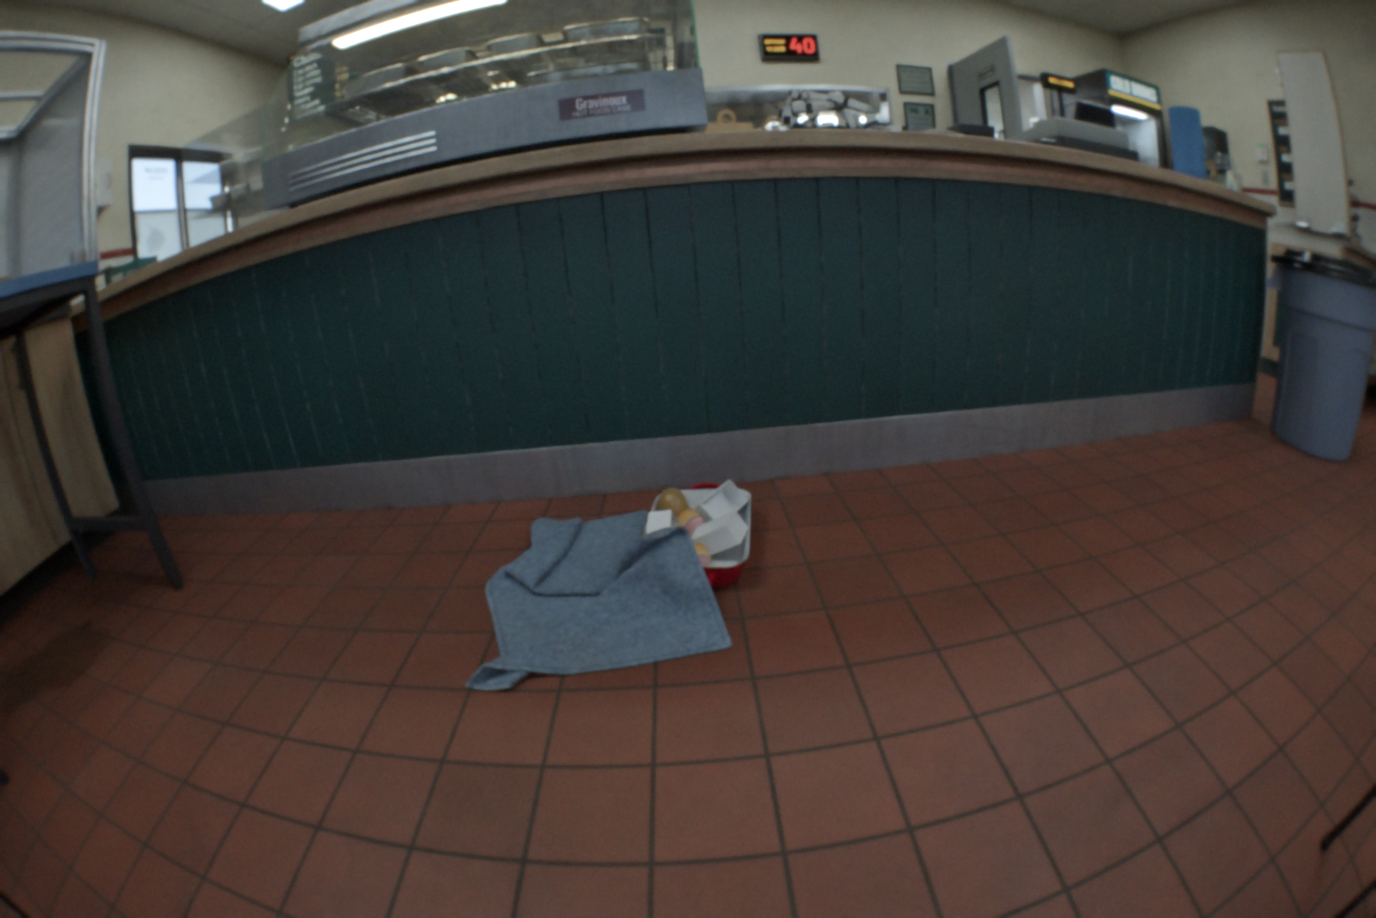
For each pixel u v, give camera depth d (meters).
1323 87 0.865
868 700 0.706
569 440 1.419
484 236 1.238
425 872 0.469
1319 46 0.868
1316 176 1.200
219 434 1.390
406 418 1.389
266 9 2.069
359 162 1.120
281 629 0.921
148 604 0.956
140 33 1.439
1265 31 1.327
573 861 0.502
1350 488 0.795
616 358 1.349
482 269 1.265
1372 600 0.426
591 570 1.084
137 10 1.285
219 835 0.438
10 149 0.559
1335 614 0.479
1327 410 0.960
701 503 1.202
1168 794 0.399
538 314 1.307
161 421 1.368
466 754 0.659
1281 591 0.620
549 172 1.181
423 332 1.312
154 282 1.199
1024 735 0.580
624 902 0.449
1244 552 0.774
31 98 0.500
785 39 3.107
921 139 1.106
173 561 1.026
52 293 0.641
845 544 1.118
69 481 1.098
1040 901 0.349
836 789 0.571
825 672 0.775
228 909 0.331
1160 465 1.231
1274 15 1.143
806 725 0.680
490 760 0.651
